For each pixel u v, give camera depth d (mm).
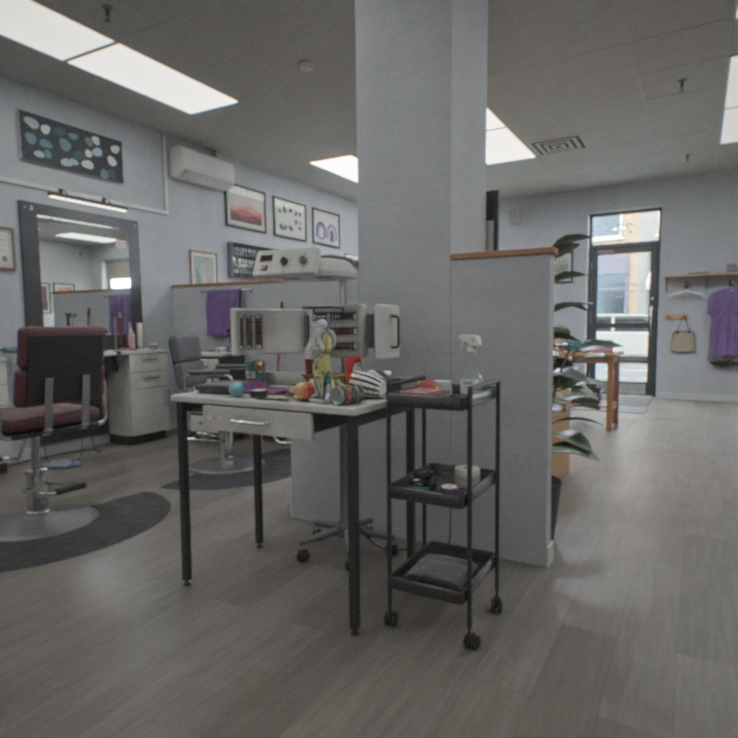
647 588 2357
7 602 2297
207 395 2319
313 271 2186
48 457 4806
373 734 1535
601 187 8282
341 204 8706
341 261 2343
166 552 2767
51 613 2202
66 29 3786
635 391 8389
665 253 7951
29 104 4679
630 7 3595
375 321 2197
